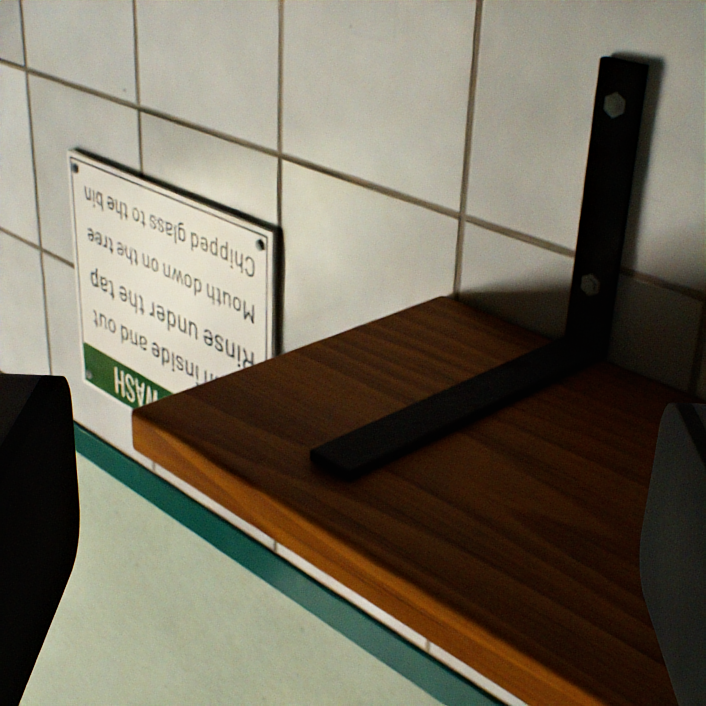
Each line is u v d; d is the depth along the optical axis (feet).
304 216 2.434
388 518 1.521
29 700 4.333
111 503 3.439
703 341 1.840
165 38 2.599
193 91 2.581
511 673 1.319
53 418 0.366
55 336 3.353
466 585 1.399
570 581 1.414
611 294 1.918
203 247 2.687
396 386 1.858
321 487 1.583
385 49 2.143
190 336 2.827
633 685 1.252
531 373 1.873
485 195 2.072
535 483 1.612
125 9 2.674
